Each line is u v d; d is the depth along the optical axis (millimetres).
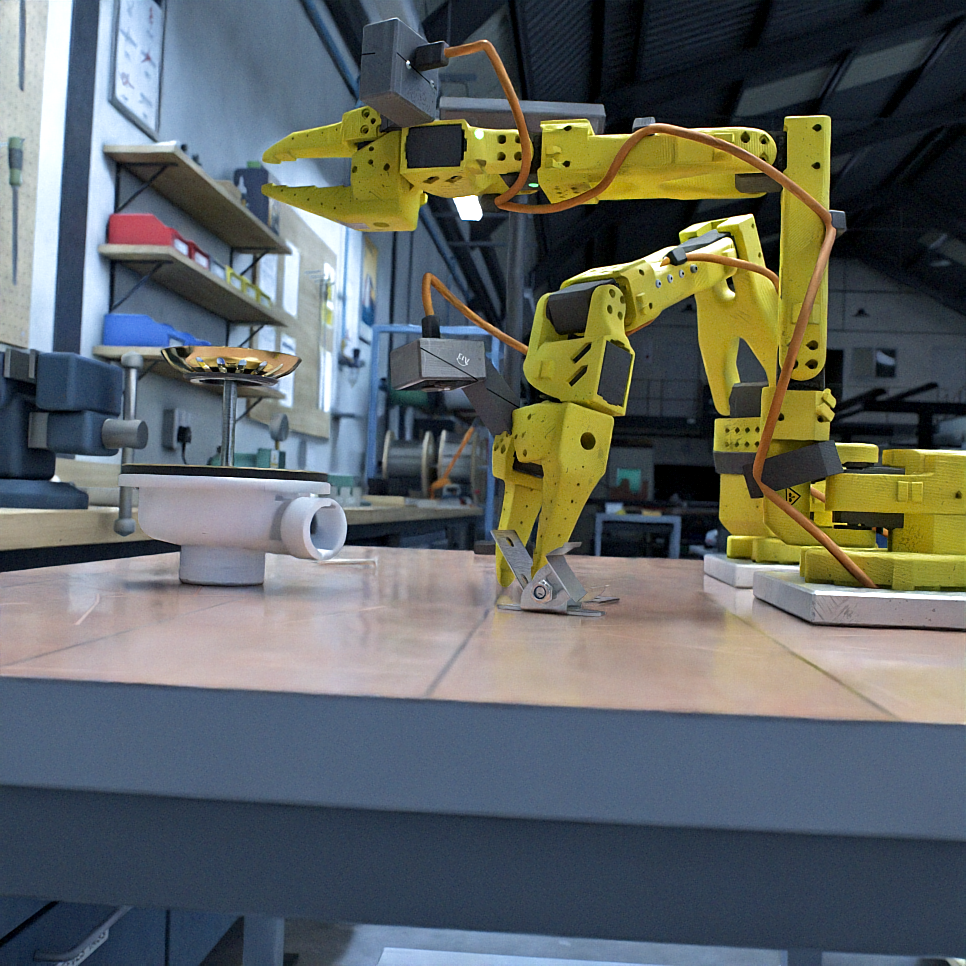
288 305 4547
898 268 23847
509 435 614
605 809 270
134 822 289
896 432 23684
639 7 9859
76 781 280
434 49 556
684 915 278
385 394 6945
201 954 1617
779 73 12625
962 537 540
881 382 24714
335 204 639
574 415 576
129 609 450
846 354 24789
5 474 1118
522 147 579
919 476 547
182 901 287
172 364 591
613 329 595
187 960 1557
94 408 1145
